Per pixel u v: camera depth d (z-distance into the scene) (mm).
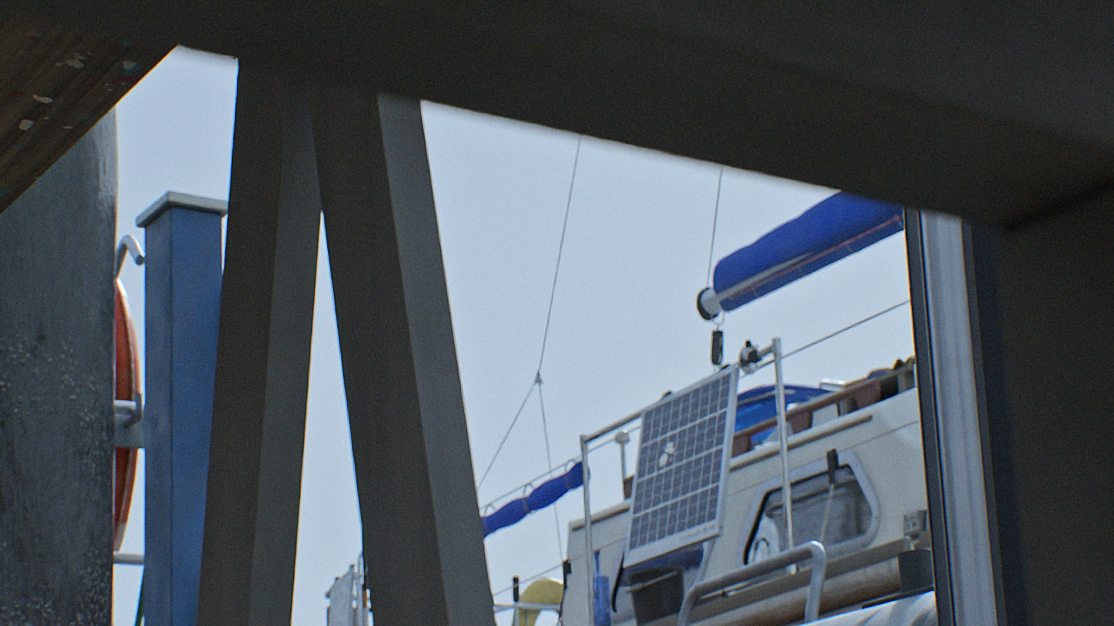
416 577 859
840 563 6190
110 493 3800
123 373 4619
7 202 1460
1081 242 459
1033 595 462
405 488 873
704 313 9060
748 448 7602
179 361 4113
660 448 6982
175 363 4107
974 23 417
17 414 3645
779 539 7180
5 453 3628
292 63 370
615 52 375
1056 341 463
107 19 349
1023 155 438
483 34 364
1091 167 447
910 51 404
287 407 999
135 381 4629
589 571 7421
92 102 1309
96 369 3778
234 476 1014
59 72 1264
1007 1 424
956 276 1443
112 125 3958
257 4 347
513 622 10809
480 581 851
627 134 412
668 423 6981
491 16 357
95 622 3696
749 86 393
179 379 4106
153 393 4163
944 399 1425
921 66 405
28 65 1252
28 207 3736
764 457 7320
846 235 8305
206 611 1027
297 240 1003
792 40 386
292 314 1001
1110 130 436
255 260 1015
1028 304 471
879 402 7490
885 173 442
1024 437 468
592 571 7426
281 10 350
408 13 354
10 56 1239
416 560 860
